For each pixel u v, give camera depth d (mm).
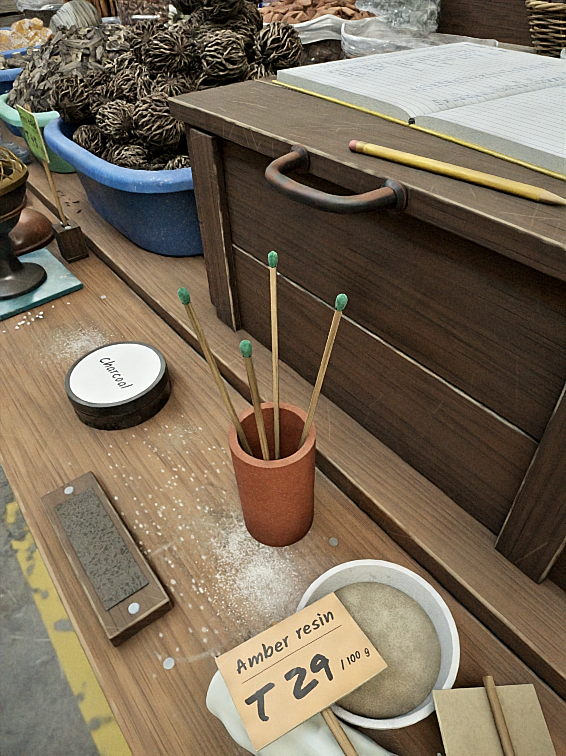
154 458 484
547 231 249
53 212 929
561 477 299
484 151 334
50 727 959
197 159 488
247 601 378
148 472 472
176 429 512
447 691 288
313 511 435
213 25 717
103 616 356
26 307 680
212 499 448
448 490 411
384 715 296
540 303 273
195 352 603
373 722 280
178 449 492
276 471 343
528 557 352
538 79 452
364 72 482
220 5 683
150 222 695
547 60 513
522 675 332
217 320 615
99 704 988
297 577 391
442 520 401
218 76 699
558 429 286
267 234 465
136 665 346
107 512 422
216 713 302
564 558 338
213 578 393
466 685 329
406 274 346
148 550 412
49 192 949
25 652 1067
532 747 289
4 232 650
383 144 354
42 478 470
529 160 314
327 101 447
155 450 492
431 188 292
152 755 305
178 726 317
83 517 417
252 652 307
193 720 320
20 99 956
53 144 753
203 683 336
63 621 1117
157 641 358
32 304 683
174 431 510
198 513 437
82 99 793
